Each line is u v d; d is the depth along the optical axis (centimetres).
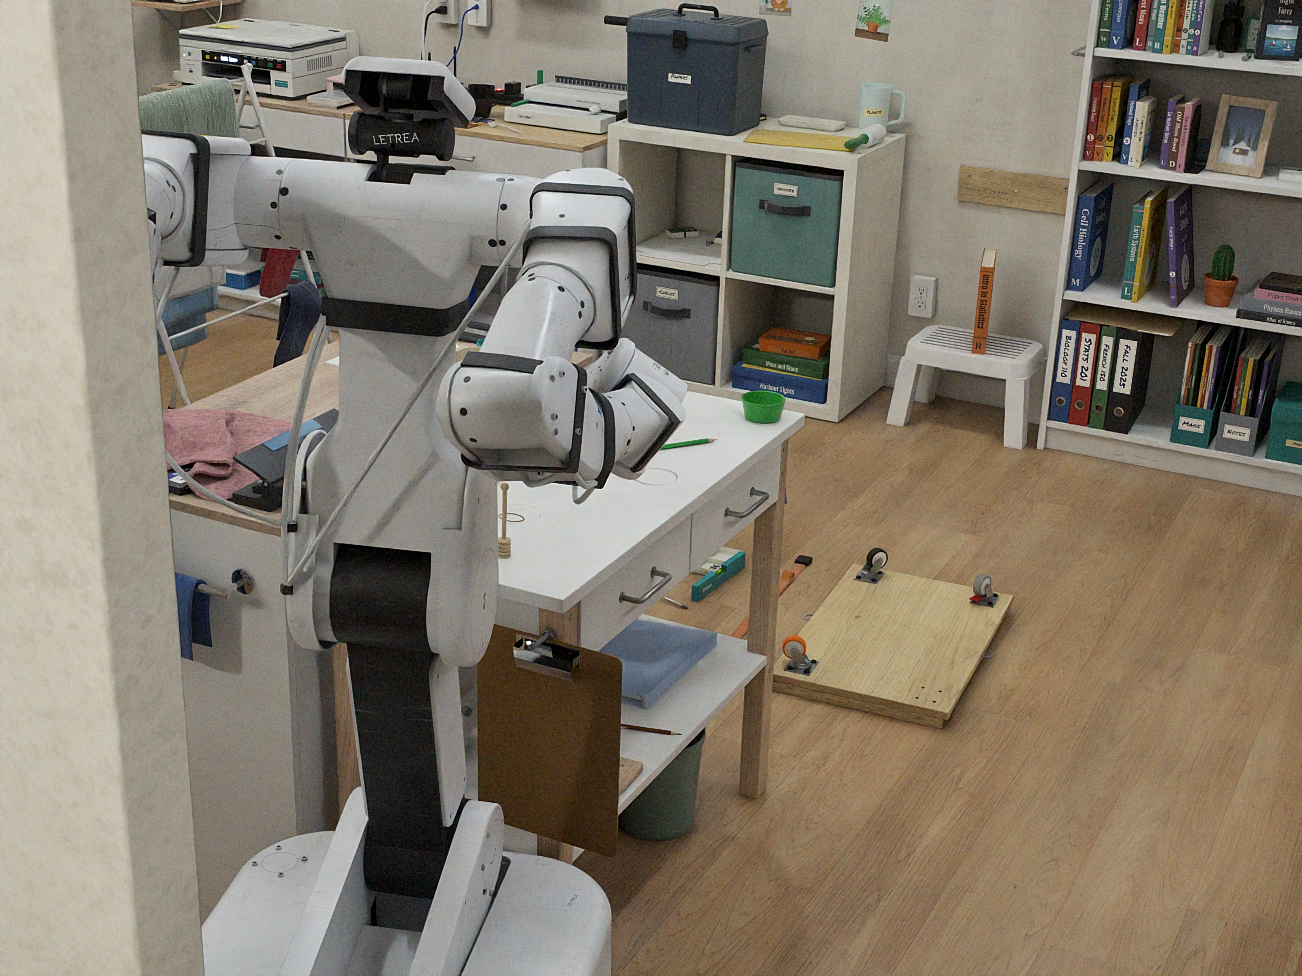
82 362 54.0
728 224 519.0
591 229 186.1
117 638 57.8
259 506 261.3
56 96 51.0
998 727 363.9
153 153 192.0
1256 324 472.2
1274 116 463.7
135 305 55.5
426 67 197.1
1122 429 498.0
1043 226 518.8
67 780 60.6
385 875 234.9
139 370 56.2
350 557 211.6
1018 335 532.9
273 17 614.6
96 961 63.2
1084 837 328.0
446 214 198.2
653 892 307.9
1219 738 362.8
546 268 184.8
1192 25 458.9
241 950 228.7
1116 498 478.2
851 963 291.8
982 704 372.5
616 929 298.0
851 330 518.1
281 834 277.1
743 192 513.7
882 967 291.1
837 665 377.5
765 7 534.5
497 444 178.5
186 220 192.0
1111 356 492.6
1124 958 295.5
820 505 467.1
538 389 173.5
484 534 211.8
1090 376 497.1
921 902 307.9
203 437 285.1
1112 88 473.9
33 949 64.6
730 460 291.2
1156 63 488.0
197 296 471.2
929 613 401.7
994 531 455.2
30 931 64.3
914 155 529.0
